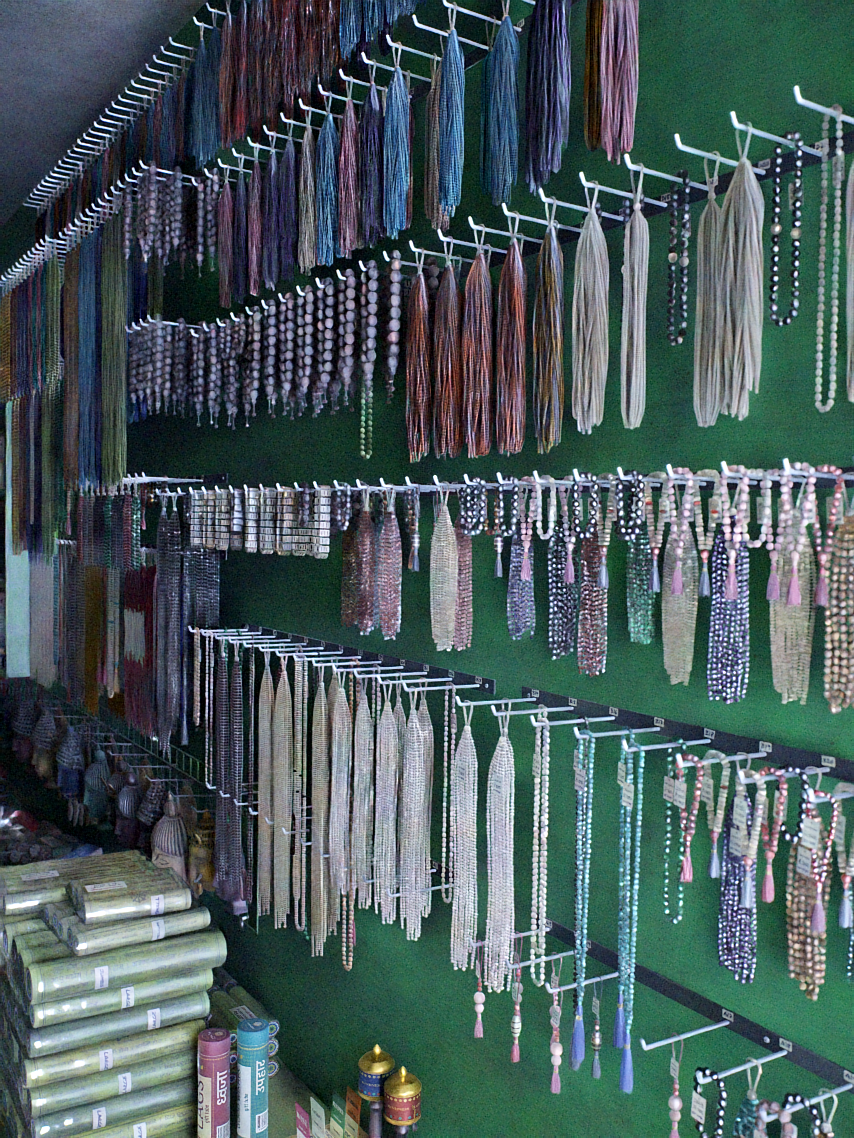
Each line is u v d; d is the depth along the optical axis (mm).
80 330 2892
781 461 1169
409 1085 1721
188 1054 1998
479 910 1661
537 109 1385
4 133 3518
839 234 1103
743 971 1158
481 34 1632
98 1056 1900
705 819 1267
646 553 1299
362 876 1685
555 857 1503
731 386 1064
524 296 1355
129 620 2817
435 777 1763
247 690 2420
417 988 1818
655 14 1321
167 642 2521
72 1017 1876
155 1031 1970
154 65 2924
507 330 1376
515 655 1577
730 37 1221
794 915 1116
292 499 1945
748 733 1211
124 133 2872
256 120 2034
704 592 1154
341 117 1893
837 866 1113
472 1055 1681
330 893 1950
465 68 1662
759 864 1199
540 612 1526
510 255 1370
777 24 1166
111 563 2819
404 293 1737
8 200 4273
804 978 1106
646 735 1349
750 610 1207
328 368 1803
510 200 1448
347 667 2017
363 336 1695
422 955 1803
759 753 1180
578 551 1455
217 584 2428
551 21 1295
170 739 2864
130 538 2709
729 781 1235
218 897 2390
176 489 2804
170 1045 1966
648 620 1344
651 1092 1347
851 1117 1101
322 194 1810
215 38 2212
